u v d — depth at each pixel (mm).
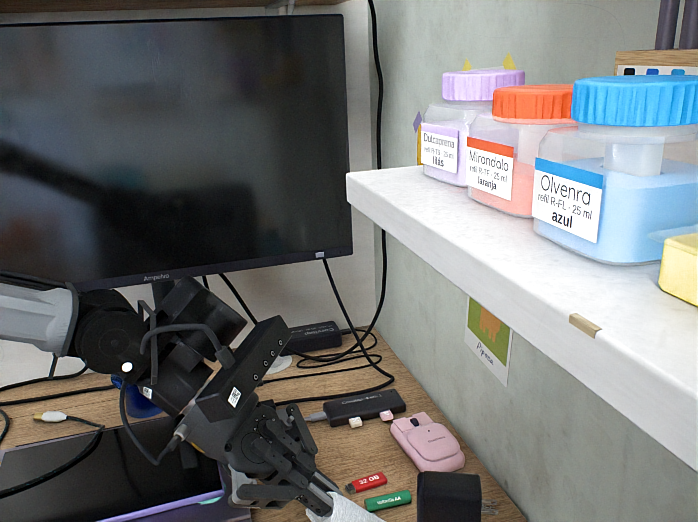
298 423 615
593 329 150
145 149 716
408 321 922
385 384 878
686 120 180
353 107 951
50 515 620
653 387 133
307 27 725
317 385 894
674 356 136
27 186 692
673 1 301
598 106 187
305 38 729
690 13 290
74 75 670
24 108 666
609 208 185
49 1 650
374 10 799
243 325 584
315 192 795
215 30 697
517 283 183
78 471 684
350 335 1044
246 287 995
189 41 693
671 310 158
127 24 669
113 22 665
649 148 193
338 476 702
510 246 213
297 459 585
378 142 854
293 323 1041
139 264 758
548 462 587
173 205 747
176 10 835
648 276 181
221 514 624
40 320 478
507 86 290
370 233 1029
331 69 750
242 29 705
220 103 724
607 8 428
